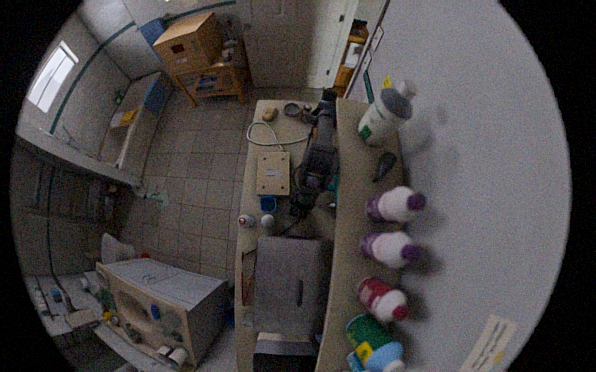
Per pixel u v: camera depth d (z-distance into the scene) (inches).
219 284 51.98
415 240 13.73
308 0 31.83
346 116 17.94
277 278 18.95
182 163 69.77
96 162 37.05
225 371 26.87
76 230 37.05
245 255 29.86
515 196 3.62
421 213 13.42
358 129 17.23
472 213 7.33
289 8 35.37
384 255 10.76
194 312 32.41
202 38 38.25
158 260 61.02
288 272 19.11
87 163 32.28
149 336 25.21
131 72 55.81
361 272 14.85
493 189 5.53
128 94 62.13
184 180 68.30
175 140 72.04
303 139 34.26
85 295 24.05
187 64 46.92
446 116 9.71
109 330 19.10
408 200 10.27
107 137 55.63
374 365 7.25
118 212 64.21
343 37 47.49
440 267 9.58
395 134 17.74
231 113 74.75
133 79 61.92
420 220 13.44
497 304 2.92
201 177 68.68
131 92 63.58
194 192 67.41
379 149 17.28
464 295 6.13
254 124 34.77
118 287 27.54
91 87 33.81
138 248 61.41
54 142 13.98
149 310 27.27
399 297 9.70
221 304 51.71
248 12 35.93
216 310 46.54
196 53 42.57
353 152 17.11
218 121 73.90
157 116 71.41
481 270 5.41
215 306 46.16
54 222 21.82
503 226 4.39
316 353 25.74
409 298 12.26
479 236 6.36
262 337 23.87
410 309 11.50
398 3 10.15
